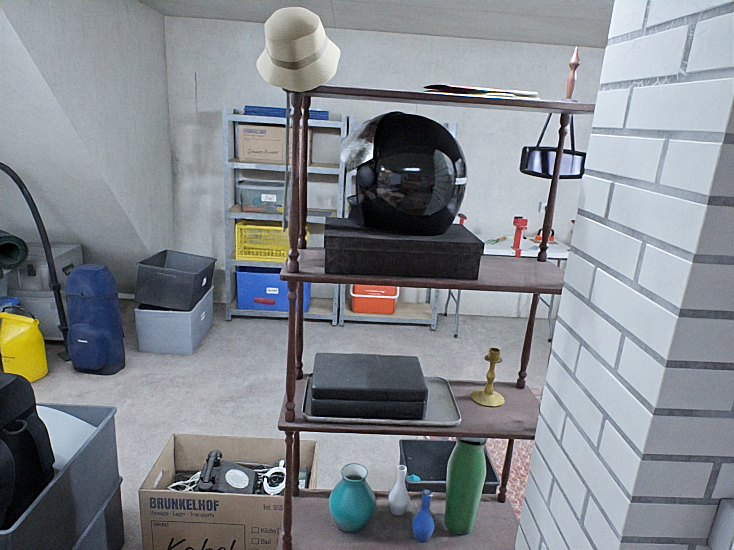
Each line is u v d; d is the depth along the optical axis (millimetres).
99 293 3085
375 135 1155
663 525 792
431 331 4262
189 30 3932
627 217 825
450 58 4051
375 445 2729
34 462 1549
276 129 3801
